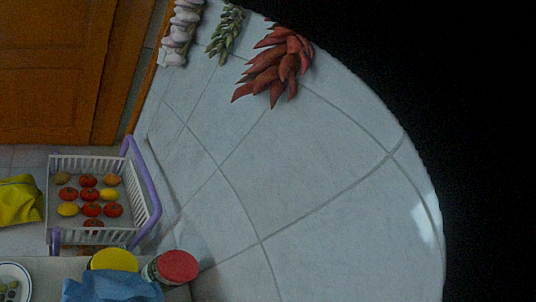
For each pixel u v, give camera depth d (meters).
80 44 0.867
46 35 0.782
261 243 0.303
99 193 0.803
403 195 0.076
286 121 0.199
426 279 0.053
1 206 1.202
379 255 0.120
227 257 0.386
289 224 0.247
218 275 0.411
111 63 1.039
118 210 0.760
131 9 0.529
